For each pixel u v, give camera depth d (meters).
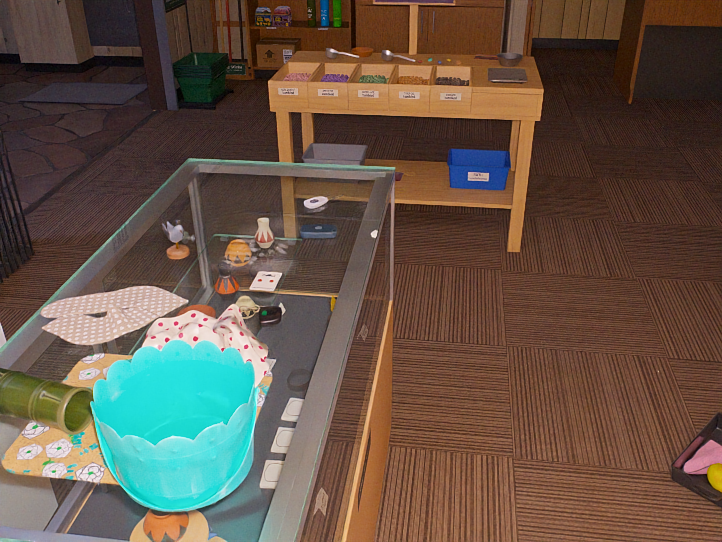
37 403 0.919
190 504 0.825
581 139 4.793
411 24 3.463
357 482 1.388
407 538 1.943
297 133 4.944
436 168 3.698
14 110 5.481
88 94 5.837
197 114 5.349
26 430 0.951
